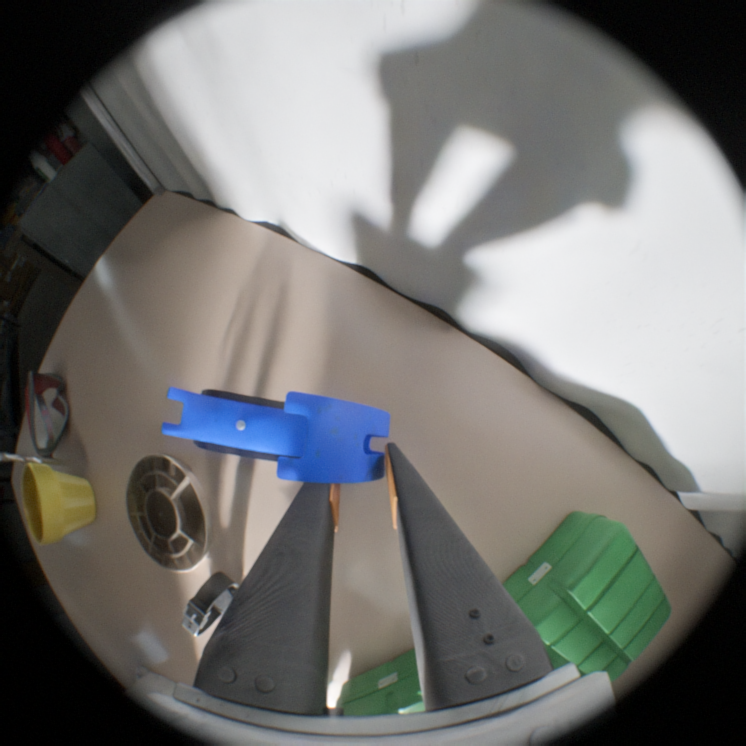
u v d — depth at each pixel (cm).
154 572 18.2
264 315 25.4
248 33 5.6
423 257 18.8
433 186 12.5
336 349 24.0
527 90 5.3
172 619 16.5
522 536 18.7
